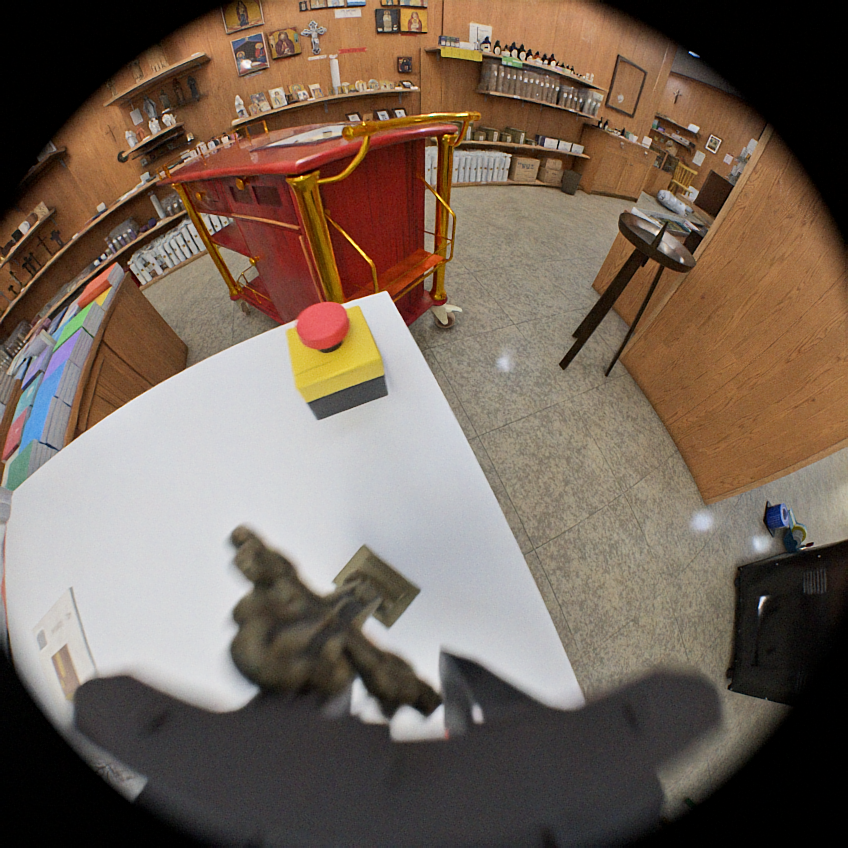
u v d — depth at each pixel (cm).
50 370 44.1
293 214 48.3
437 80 123.5
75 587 15.6
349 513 21.1
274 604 6.0
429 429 24.0
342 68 98.9
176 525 20.1
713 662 56.9
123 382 72.8
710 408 78.3
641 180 212.9
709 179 44.8
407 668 8.0
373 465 22.7
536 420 106.3
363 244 67.7
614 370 117.4
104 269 137.4
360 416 24.6
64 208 69.8
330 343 19.0
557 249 161.8
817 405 32.4
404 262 84.1
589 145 185.1
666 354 92.5
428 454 23.1
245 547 7.6
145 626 15.6
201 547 19.5
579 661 68.7
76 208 78.5
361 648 7.0
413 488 21.9
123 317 73.4
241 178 43.1
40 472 21.2
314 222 45.1
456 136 51.7
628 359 114.6
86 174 64.9
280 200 47.0
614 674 64.6
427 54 99.5
